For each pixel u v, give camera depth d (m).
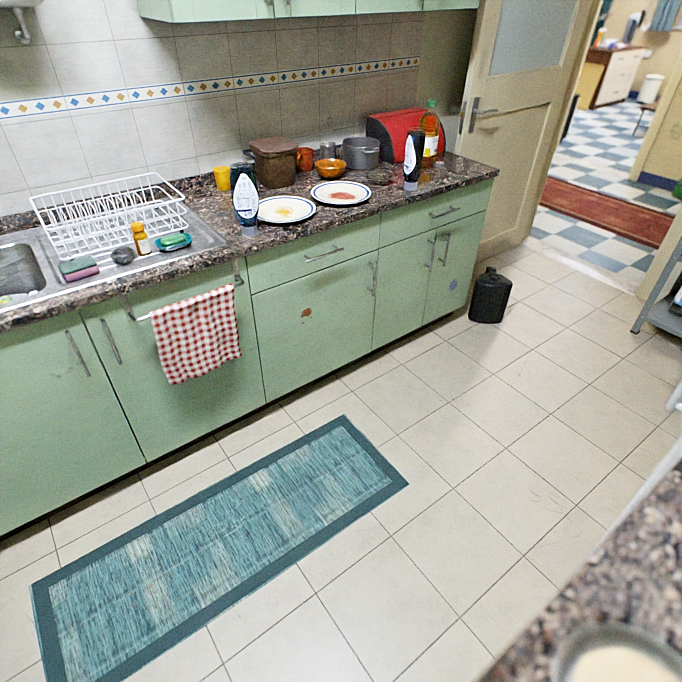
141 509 1.697
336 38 1.883
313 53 1.858
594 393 2.181
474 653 1.346
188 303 1.389
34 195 1.538
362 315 2.045
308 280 1.729
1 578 1.502
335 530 1.634
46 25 1.334
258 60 1.743
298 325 1.827
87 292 1.253
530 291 2.874
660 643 0.593
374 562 1.551
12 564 1.537
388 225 1.836
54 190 1.565
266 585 1.490
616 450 1.921
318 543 1.596
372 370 2.296
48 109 1.439
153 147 1.682
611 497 1.749
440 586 1.492
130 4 1.424
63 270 1.285
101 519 1.665
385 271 1.978
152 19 1.478
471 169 2.053
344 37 1.901
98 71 1.465
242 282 1.484
